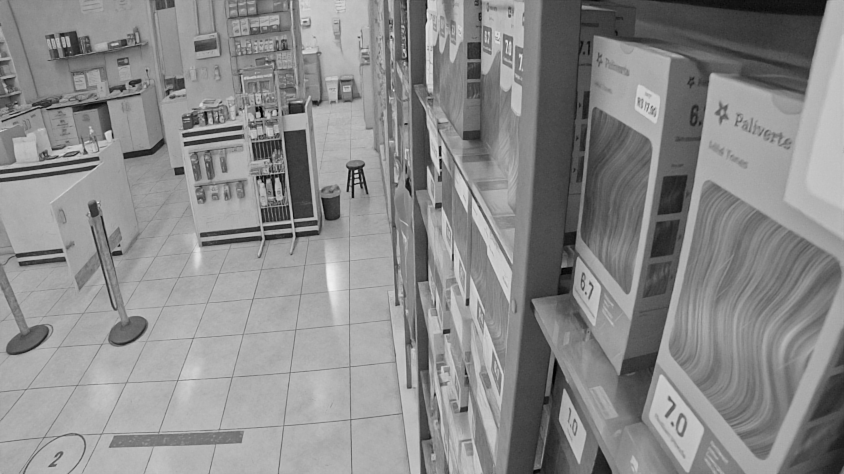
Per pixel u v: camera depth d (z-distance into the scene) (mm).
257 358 2998
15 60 6187
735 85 154
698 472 188
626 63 232
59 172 3769
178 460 2279
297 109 4000
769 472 149
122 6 6434
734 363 166
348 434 2487
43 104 6249
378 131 6246
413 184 1055
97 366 2860
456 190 708
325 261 4029
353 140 6892
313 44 8649
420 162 1038
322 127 7560
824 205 97
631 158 237
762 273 150
